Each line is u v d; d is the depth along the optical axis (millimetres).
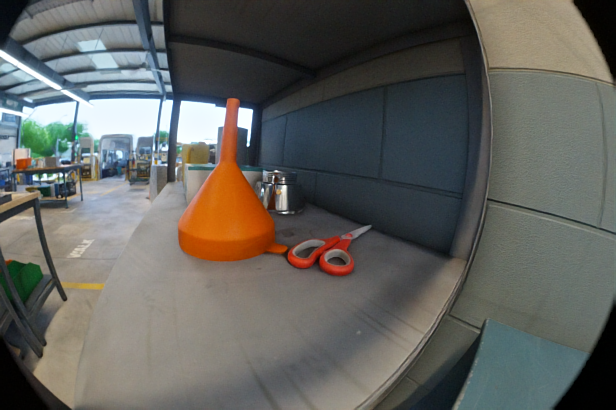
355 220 401
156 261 156
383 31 260
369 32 274
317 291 154
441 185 246
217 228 188
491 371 55
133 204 2982
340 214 440
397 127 307
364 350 90
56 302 417
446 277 167
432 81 237
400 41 263
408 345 88
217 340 89
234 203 207
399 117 302
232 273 168
